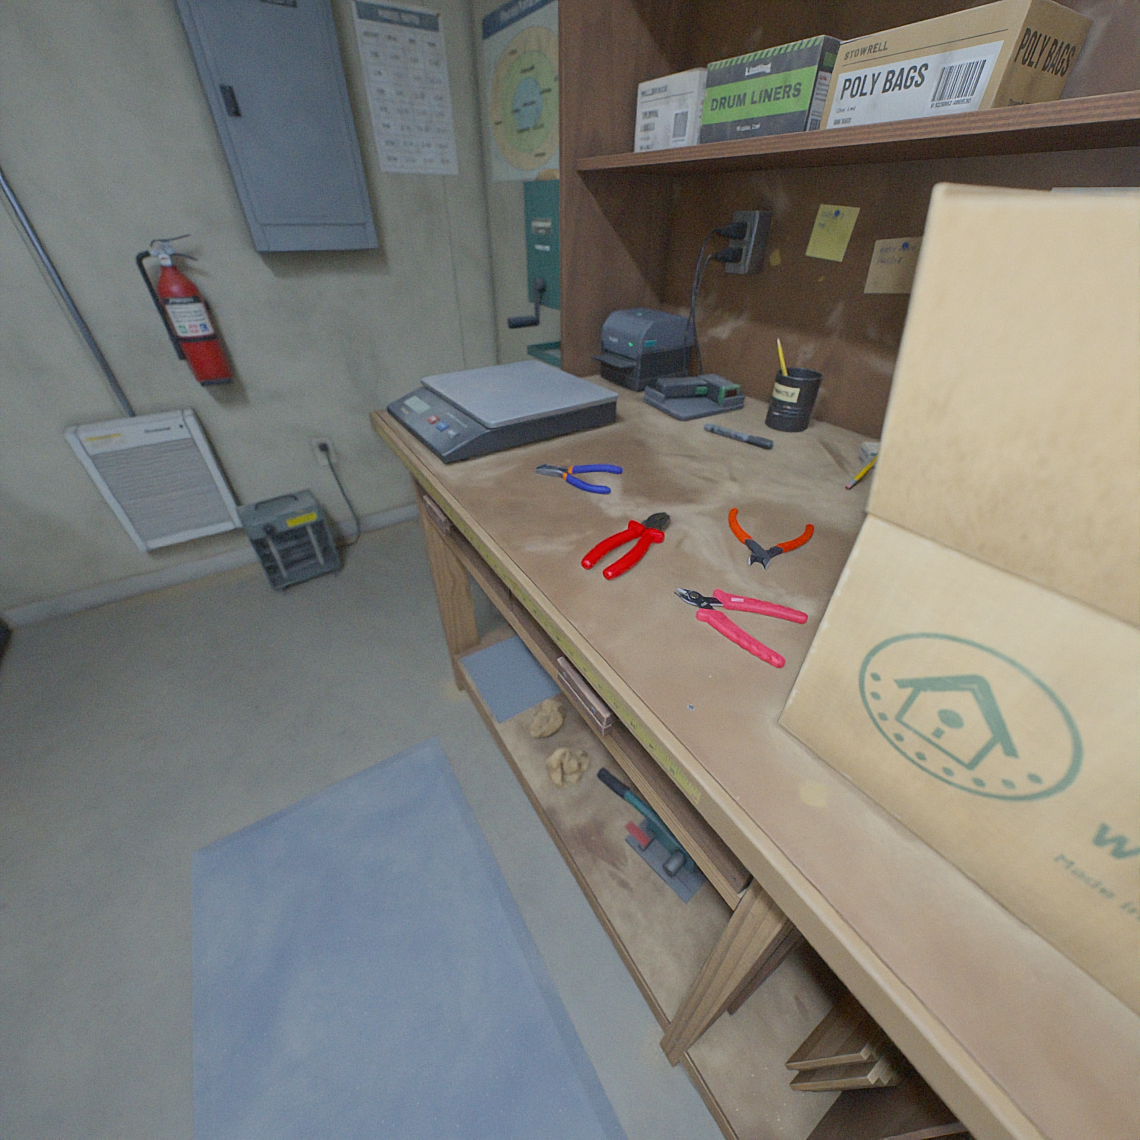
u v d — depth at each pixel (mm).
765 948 460
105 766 1311
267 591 1914
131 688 1524
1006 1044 246
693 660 454
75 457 1588
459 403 861
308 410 1883
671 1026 781
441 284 1907
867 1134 517
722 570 568
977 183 676
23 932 1010
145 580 1870
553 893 1074
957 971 269
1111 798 230
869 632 302
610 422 963
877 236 795
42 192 1284
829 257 866
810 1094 720
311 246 1551
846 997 788
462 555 939
